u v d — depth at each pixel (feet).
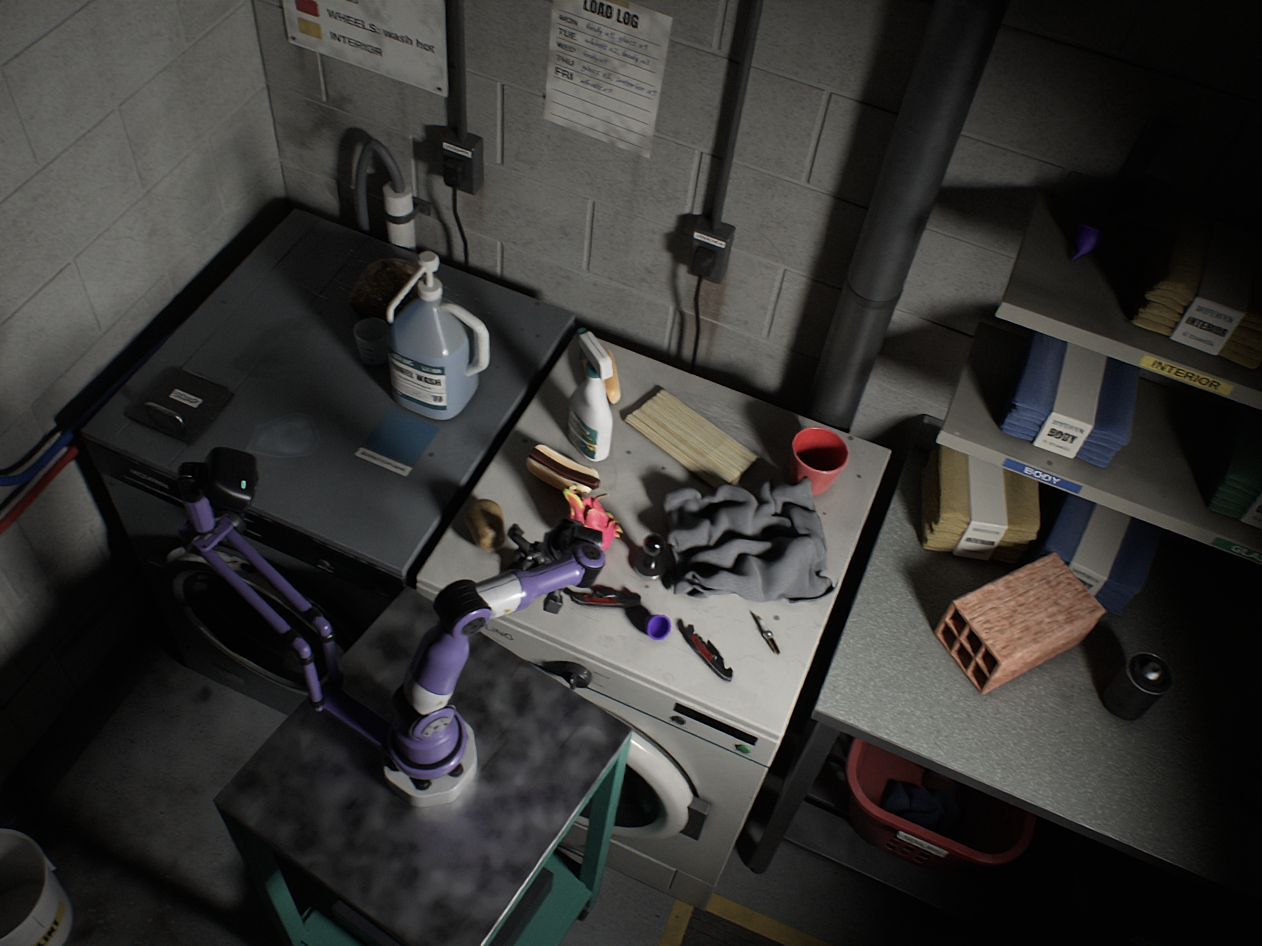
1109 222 6.260
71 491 7.950
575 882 8.339
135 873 8.829
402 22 7.367
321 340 7.920
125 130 7.139
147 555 8.353
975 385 6.855
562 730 6.427
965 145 6.424
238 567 7.547
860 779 8.981
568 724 6.451
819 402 7.799
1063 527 7.402
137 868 8.852
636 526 7.212
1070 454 6.549
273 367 7.743
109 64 6.794
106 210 7.232
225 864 8.922
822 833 8.715
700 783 7.321
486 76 7.458
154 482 7.396
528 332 8.117
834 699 6.901
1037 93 6.048
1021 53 5.932
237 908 8.737
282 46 7.972
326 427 7.479
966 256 6.939
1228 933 8.000
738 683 6.622
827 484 7.340
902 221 6.496
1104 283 5.964
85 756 9.338
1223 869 6.467
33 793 8.919
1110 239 6.176
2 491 7.301
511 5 6.978
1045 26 5.786
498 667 6.625
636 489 7.381
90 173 6.981
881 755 9.115
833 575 7.112
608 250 8.098
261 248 8.400
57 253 6.973
